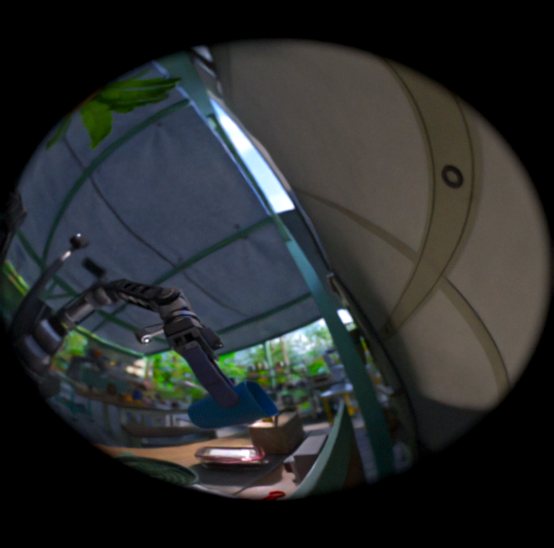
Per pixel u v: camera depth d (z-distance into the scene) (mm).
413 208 150
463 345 94
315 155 300
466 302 98
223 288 2279
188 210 1406
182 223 1489
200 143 965
